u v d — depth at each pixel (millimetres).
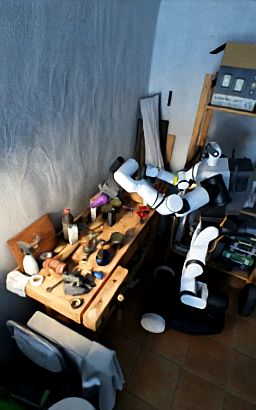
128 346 1844
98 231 1605
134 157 2450
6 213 1154
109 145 1889
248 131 2063
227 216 1450
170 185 2666
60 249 1454
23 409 1008
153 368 1733
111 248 1483
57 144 1333
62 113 1292
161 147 2407
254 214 1884
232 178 1258
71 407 843
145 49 1932
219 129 2156
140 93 2111
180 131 2318
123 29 1561
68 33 1153
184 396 1610
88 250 1394
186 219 2374
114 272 1330
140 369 1720
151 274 2450
